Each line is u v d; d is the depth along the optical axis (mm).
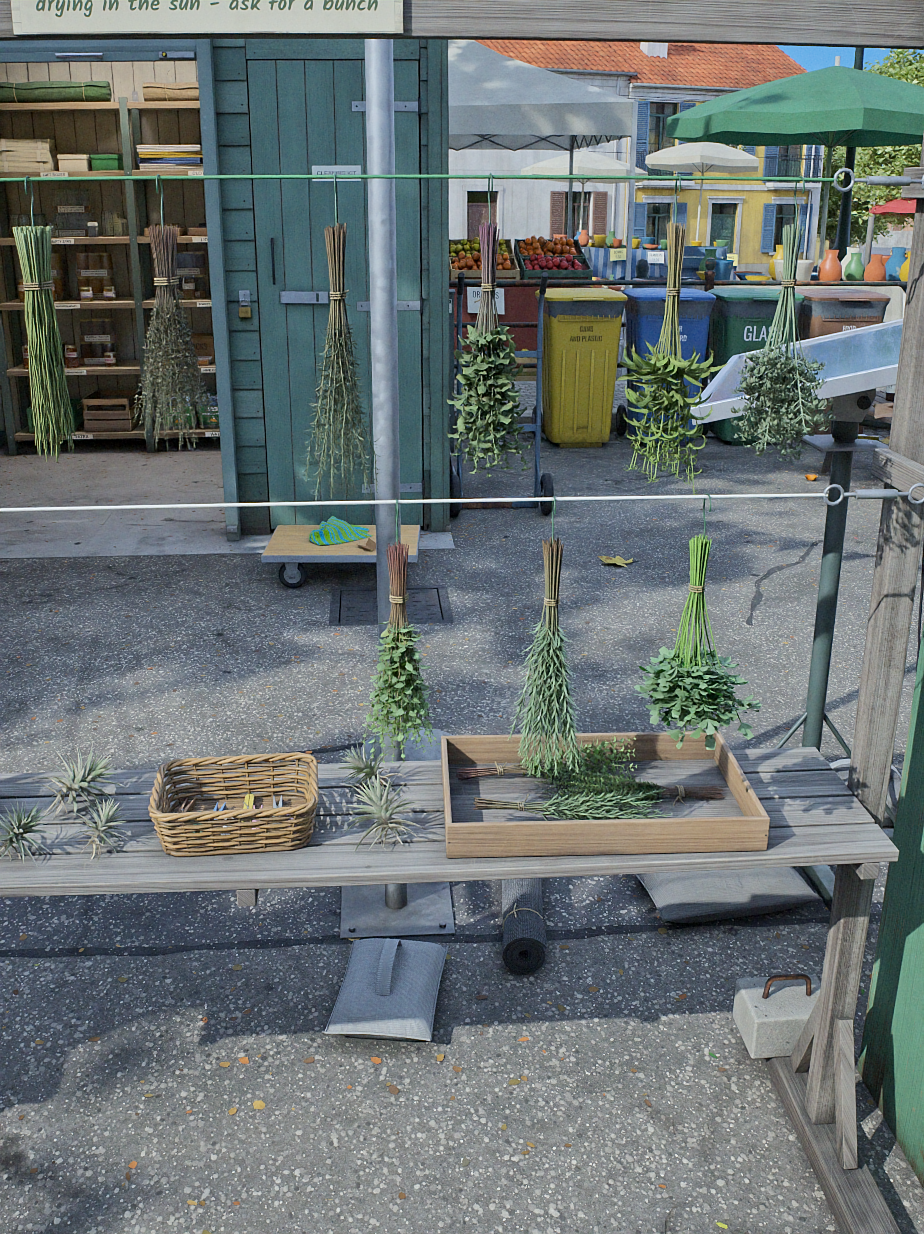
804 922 2505
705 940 2447
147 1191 1816
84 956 2391
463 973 2344
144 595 4573
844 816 1634
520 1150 1902
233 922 2508
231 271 4987
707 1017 2215
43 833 1589
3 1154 1883
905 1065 1876
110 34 1322
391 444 2208
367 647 4046
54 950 2407
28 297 1288
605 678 3786
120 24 1313
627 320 7296
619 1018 2213
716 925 2497
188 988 2296
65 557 5055
